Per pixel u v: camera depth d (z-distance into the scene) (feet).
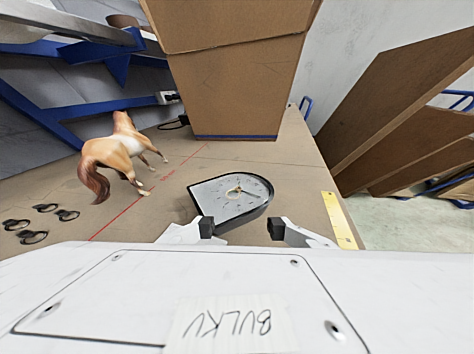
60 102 1.408
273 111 1.056
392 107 1.622
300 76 2.997
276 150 1.136
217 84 0.975
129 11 1.796
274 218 0.303
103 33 0.820
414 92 1.419
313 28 2.389
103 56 1.148
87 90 1.582
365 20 2.188
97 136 1.774
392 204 3.555
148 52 1.798
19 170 1.265
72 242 0.192
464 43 1.140
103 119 1.794
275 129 1.187
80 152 1.476
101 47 1.093
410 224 3.063
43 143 1.363
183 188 0.801
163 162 1.112
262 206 0.458
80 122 1.588
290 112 2.382
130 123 0.758
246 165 0.967
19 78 1.160
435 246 2.651
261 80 0.898
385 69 1.960
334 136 2.736
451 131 1.859
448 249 2.591
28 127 1.258
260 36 0.721
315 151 1.066
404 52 1.728
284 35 0.707
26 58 1.170
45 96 1.310
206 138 1.453
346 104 2.705
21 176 1.099
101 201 0.585
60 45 1.228
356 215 3.364
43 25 0.632
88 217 0.666
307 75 2.952
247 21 0.683
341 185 3.621
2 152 1.163
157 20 0.743
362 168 3.134
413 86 1.453
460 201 3.341
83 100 1.569
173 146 1.408
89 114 1.526
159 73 2.431
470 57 1.072
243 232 0.535
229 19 0.688
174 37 0.793
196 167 0.999
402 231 2.945
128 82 1.980
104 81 1.713
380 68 2.074
